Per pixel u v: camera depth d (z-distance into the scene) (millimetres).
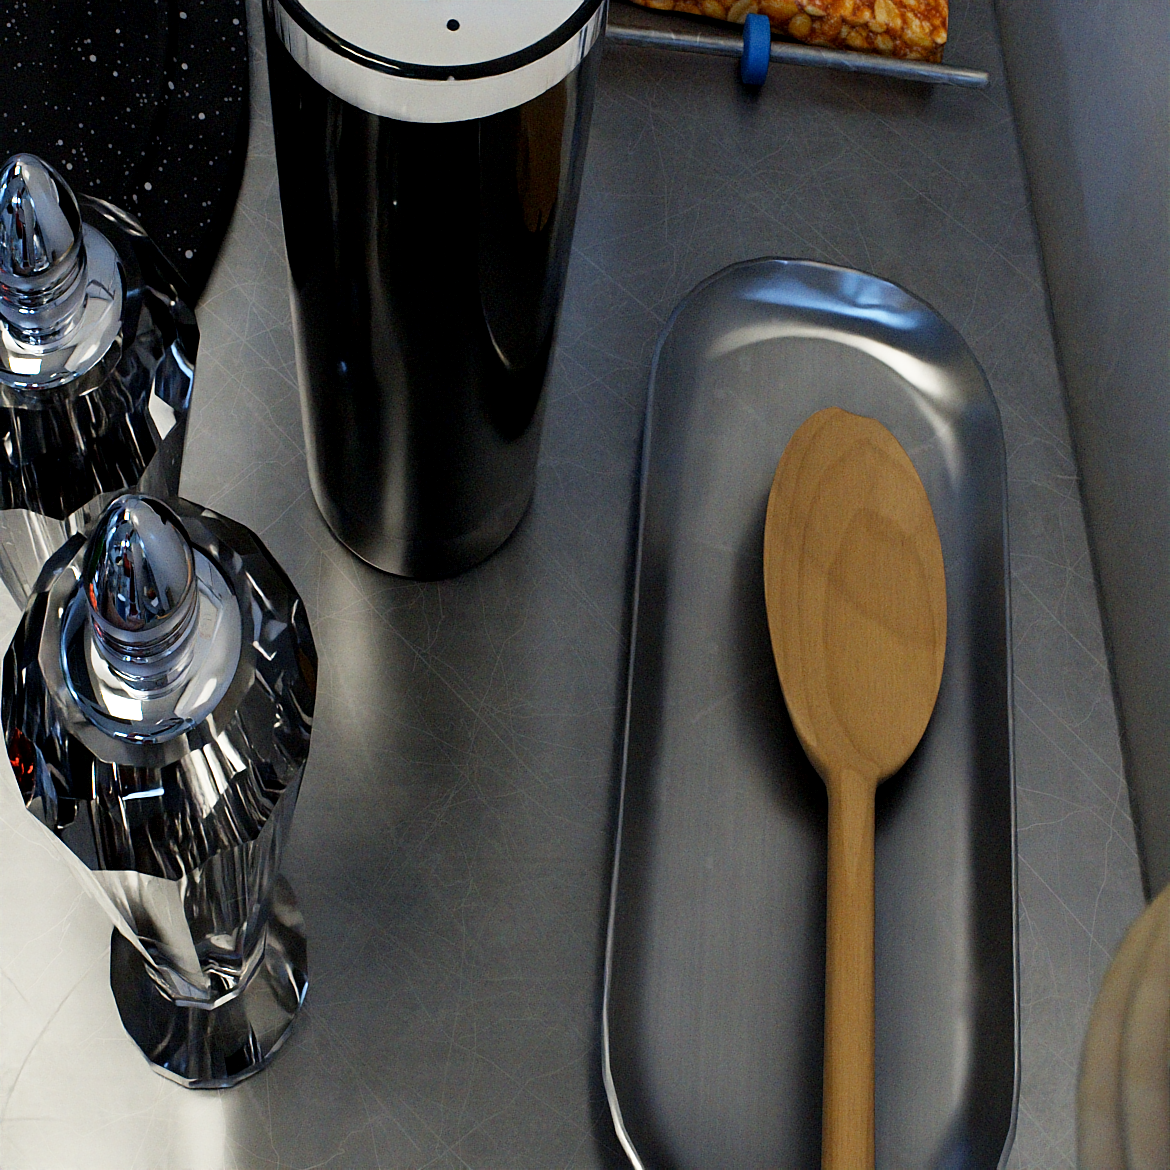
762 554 440
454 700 416
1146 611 472
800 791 414
